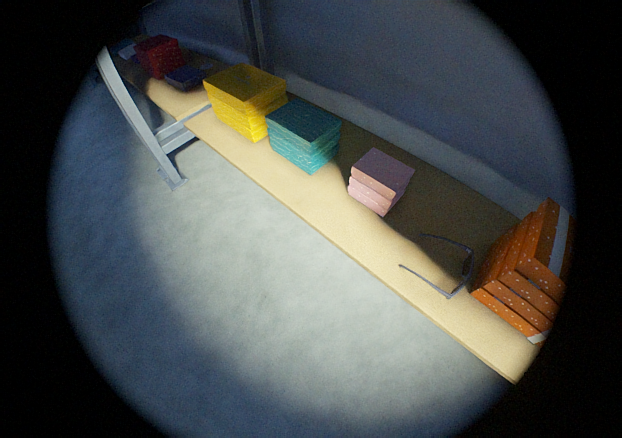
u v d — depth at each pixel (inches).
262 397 23.29
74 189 40.11
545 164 22.70
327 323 27.63
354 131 33.90
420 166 29.94
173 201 37.96
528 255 14.37
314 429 21.57
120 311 27.96
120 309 28.10
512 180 26.99
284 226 35.12
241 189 39.18
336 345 26.26
